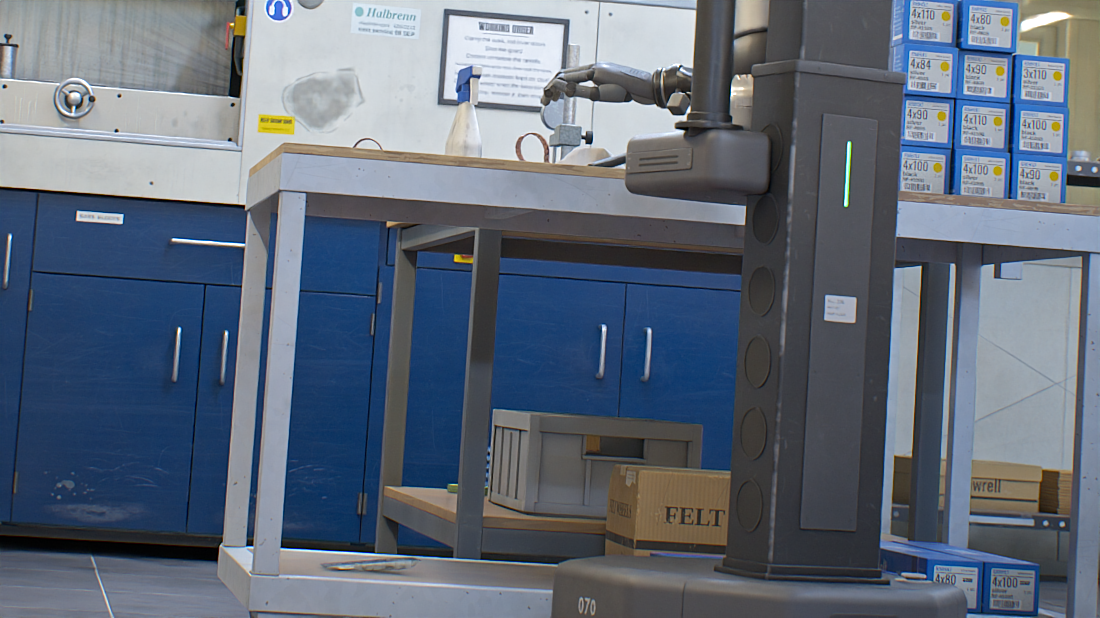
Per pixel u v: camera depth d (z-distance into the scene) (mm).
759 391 3840
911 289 9254
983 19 4469
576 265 7421
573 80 4296
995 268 4918
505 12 7408
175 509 7196
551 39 7417
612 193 4264
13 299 7184
